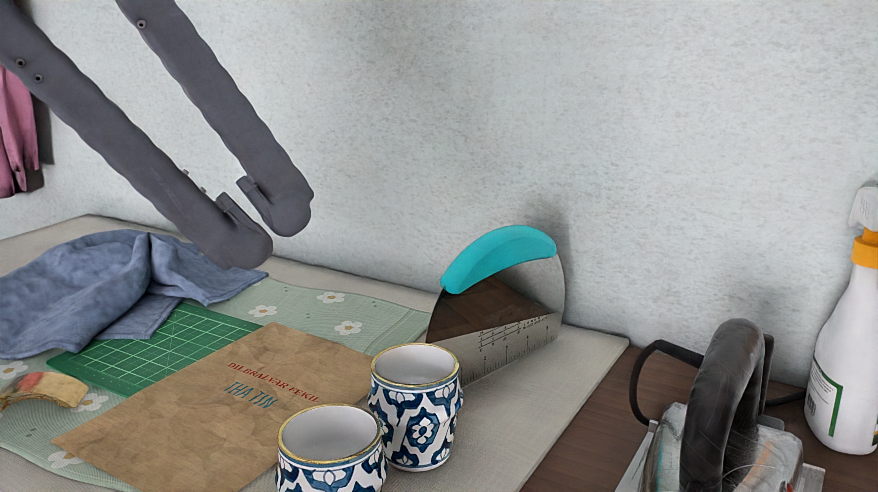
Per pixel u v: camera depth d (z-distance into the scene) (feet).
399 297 3.067
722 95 2.364
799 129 2.283
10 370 2.520
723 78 2.348
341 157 3.216
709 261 2.544
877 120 2.174
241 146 1.587
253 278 3.213
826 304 2.397
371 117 3.073
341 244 3.368
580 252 2.778
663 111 2.471
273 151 1.621
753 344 1.657
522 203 2.839
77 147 4.134
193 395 2.333
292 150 3.346
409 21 2.849
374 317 2.881
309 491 1.616
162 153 1.539
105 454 2.068
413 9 2.825
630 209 2.630
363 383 2.406
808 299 2.420
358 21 2.965
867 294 2.044
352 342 2.689
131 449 2.092
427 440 1.946
